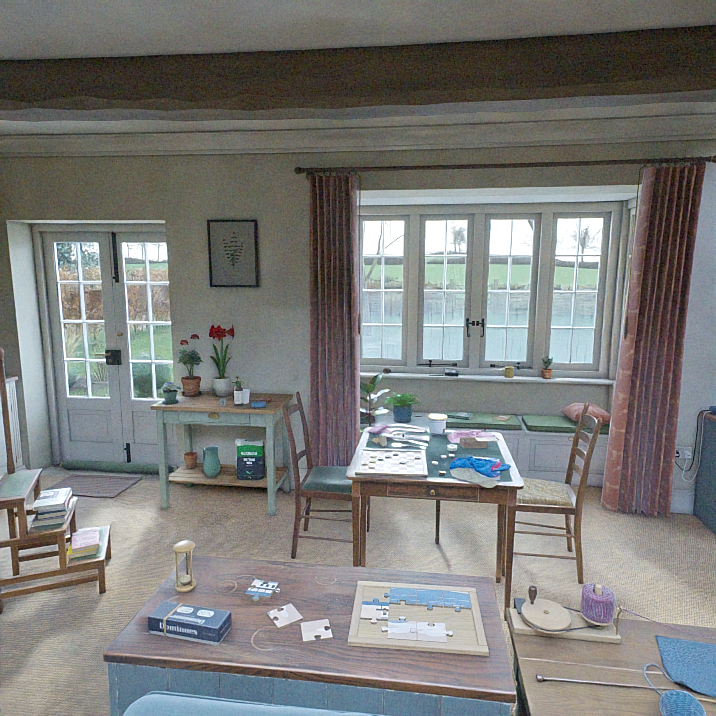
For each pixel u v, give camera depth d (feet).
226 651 4.151
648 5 6.664
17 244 14.303
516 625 4.767
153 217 13.409
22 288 14.500
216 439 14.126
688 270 11.514
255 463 12.786
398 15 6.851
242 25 7.154
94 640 8.352
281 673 3.977
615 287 14.949
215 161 12.992
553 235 15.085
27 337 14.712
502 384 15.702
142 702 3.634
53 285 15.101
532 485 10.577
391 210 15.405
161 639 4.288
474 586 4.999
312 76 7.947
